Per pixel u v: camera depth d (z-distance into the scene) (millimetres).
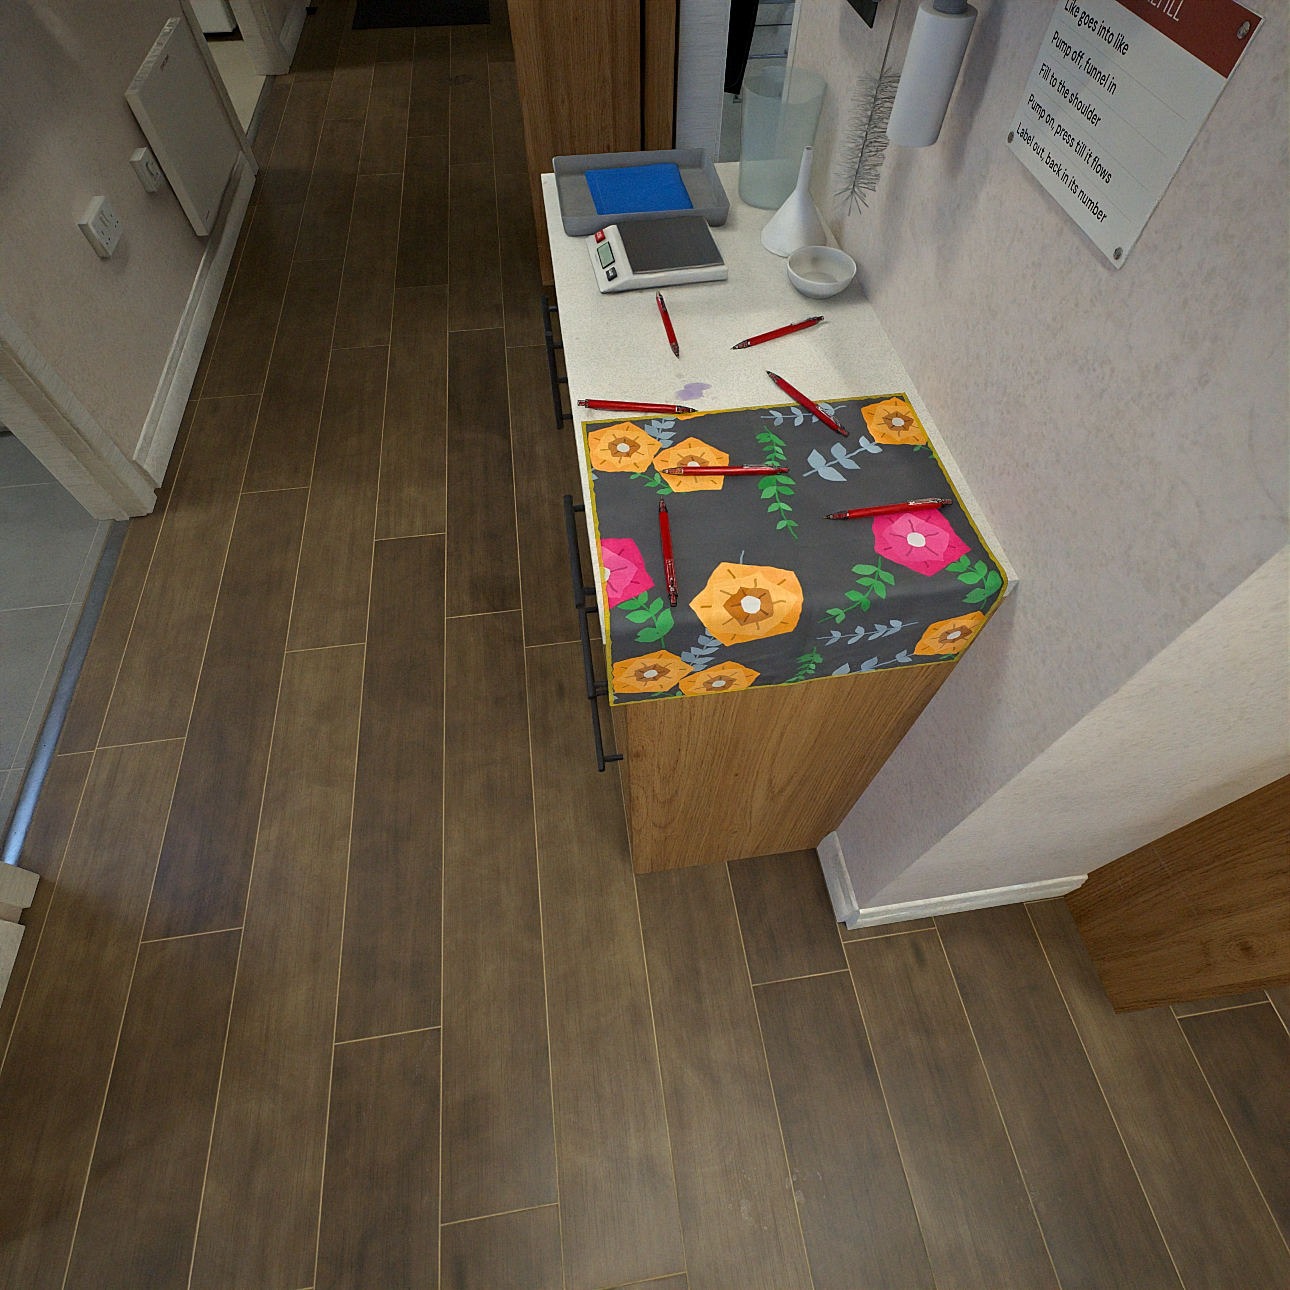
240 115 3265
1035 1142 1196
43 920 1372
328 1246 1115
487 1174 1166
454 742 1582
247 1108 1212
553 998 1307
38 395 1601
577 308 942
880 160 880
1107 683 599
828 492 763
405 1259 1108
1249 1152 1192
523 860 1443
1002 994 1318
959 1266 1109
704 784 1055
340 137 3157
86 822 1477
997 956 1353
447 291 2523
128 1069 1241
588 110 2117
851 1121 1210
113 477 1817
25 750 1562
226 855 1443
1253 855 982
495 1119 1207
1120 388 547
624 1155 1181
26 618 1751
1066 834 1024
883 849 1143
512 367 2296
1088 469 591
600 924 1378
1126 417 545
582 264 999
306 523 1927
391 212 2813
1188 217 473
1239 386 452
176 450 2075
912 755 994
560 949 1353
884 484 770
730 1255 1114
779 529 734
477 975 1327
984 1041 1276
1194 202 467
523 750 1573
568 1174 1167
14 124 1618
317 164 3020
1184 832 1096
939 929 1378
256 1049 1259
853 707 902
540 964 1338
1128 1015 1301
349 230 2738
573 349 895
